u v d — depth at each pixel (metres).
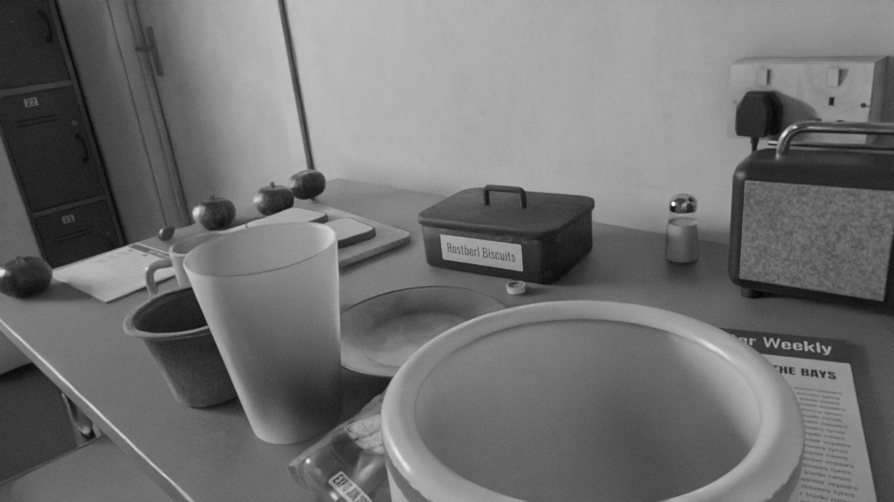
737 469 0.258
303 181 1.257
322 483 0.476
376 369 0.649
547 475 0.440
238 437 0.595
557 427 0.435
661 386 0.396
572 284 0.819
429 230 0.895
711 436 0.375
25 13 2.293
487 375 0.409
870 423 0.522
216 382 0.637
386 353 0.698
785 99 0.757
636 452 0.423
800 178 0.652
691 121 0.885
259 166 1.889
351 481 0.473
